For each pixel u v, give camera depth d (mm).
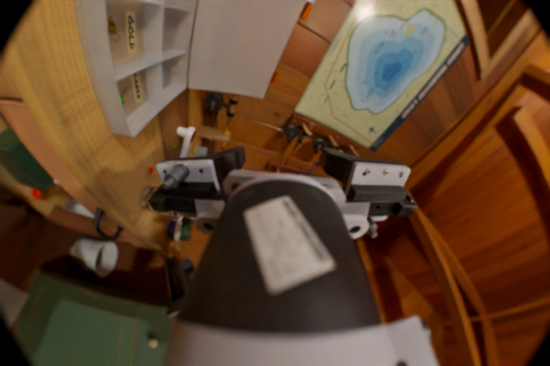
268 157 772
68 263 365
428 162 870
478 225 890
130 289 614
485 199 789
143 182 209
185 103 315
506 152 538
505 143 526
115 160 128
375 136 697
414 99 509
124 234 286
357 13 276
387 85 472
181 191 76
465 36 221
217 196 79
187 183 80
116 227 248
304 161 824
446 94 461
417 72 406
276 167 810
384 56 380
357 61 408
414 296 1578
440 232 1238
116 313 298
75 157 71
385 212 81
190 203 78
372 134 686
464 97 448
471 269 1012
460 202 997
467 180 891
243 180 59
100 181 106
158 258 836
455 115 552
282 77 461
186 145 336
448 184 1043
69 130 57
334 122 625
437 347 1018
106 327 246
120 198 148
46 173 171
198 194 77
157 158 248
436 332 1213
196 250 1012
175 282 153
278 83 478
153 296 612
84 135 74
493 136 595
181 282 149
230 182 60
